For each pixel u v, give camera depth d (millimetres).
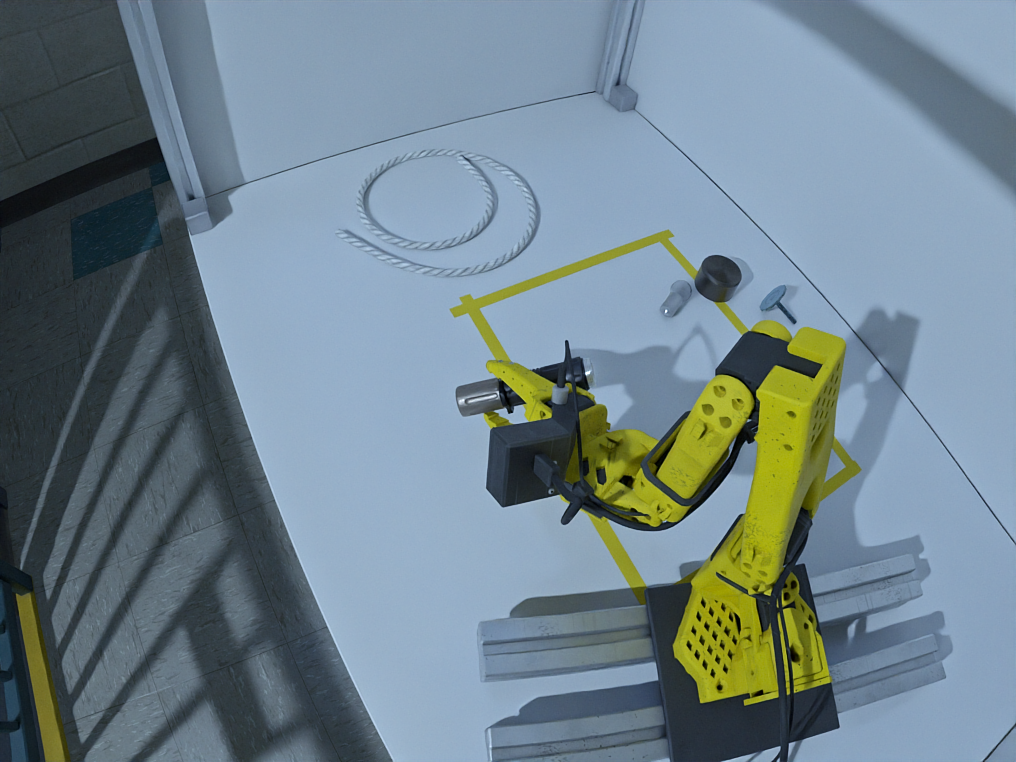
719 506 522
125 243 1727
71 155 1732
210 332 1564
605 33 788
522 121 811
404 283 638
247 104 632
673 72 750
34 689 1018
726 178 747
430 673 433
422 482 519
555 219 705
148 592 1179
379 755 1049
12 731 865
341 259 651
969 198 455
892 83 482
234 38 562
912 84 463
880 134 519
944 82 433
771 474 275
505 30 717
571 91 849
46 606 1123
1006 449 494
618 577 483
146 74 514
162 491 1312
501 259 653
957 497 534
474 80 759
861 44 492
